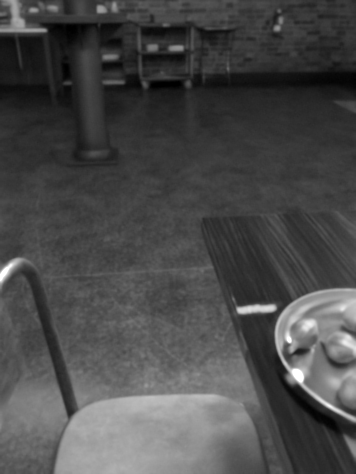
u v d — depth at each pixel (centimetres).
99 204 282.1
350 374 53.5
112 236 244.3
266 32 668.3
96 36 314.6
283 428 47.3
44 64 598.1
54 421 137.3
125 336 172.1
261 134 430.5
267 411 50.8
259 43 674.7
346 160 362.3
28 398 145.1
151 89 640.4
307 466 43.5
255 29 664.4
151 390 148.4
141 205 281.1
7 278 65.8
